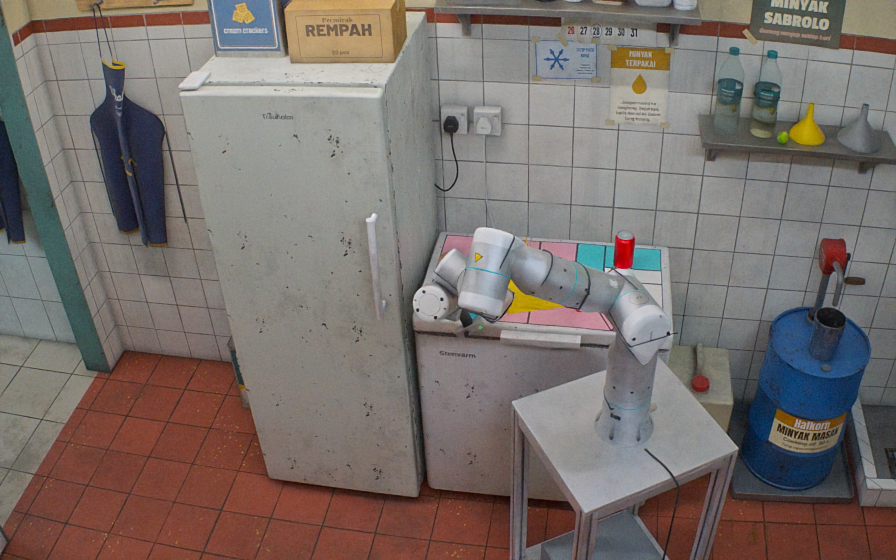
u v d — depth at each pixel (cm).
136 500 319.8
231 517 313.4
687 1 243.7
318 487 324.8
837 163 279.4
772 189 289.9
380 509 315.6
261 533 307.4
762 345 329.1
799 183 286.6
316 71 236.3
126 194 335.4
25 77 299.8
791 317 304.0
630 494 211.6
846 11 248.7
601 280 203.9
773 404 296.9
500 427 292.8
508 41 276.2
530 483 307.0
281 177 242.5
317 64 240.3
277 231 253.8
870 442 320.6
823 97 266.9
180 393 368.1
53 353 391.3
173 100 309.3
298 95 226.6
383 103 226.9
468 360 277.5
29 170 319.0
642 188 299.0
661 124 283.5
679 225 304.9
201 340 378.9
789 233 298.6
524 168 302.5
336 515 313.8
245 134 236.1
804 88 266.5
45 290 379.4
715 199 296.3
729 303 320.5
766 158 283.6
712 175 291.2
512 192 308.9
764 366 301.0
